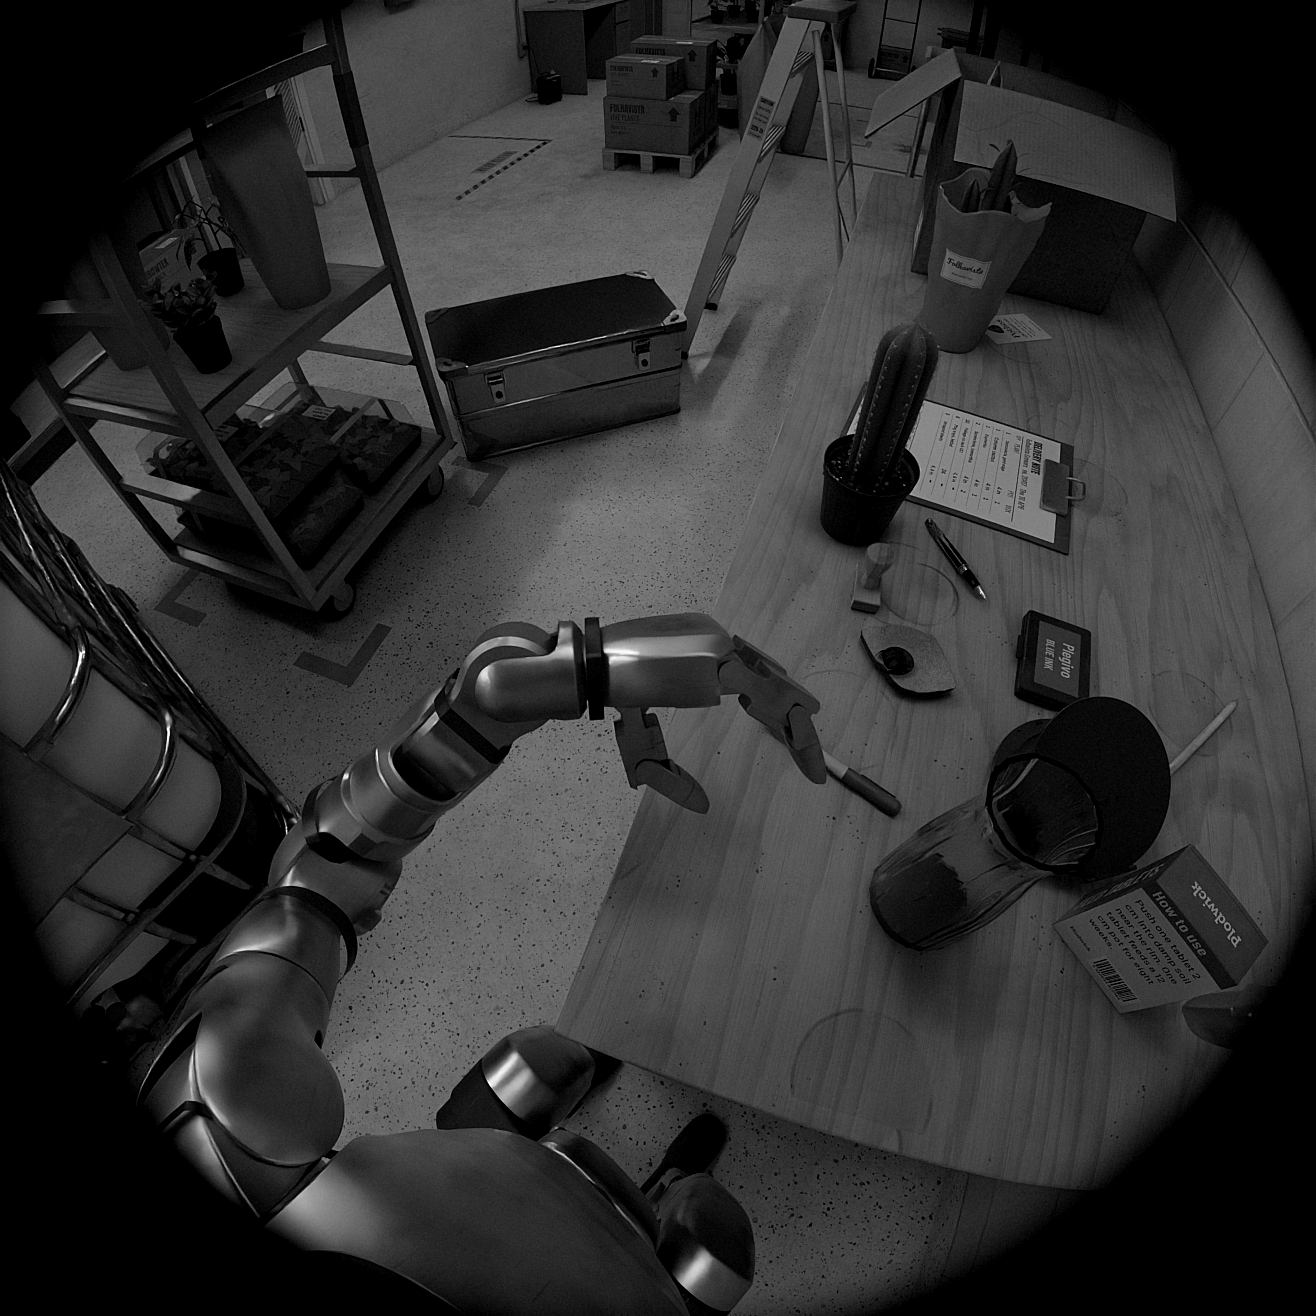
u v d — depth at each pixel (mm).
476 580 1784
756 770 544
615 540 1879
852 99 5196
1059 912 472
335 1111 222
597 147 4104
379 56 3496
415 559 1830
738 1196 984
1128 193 785
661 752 367
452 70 4179
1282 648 624
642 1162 1017
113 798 821
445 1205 198
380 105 3698
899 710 580
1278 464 686
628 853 502
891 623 638
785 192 3585
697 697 326
